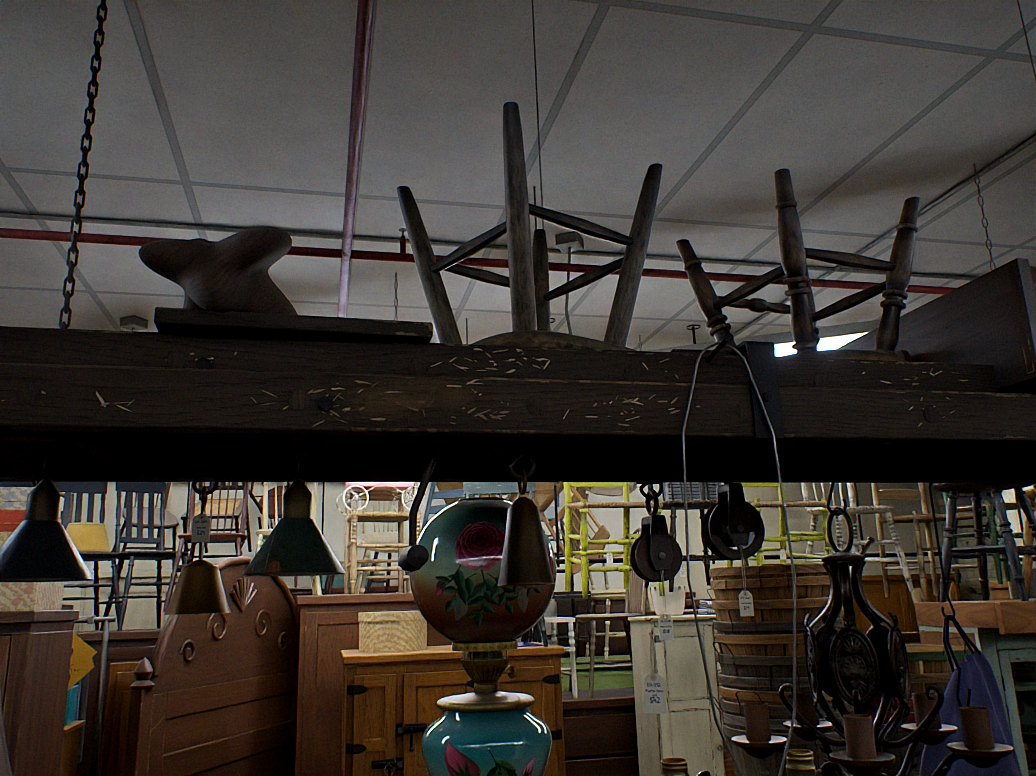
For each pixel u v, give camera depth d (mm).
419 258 1311
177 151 2881
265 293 1029
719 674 2976
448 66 2471
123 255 3704
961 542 8527
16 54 2359
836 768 1328
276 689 4565
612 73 2529
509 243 1138
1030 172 3216
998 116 2826
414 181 3136
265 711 4456
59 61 2394
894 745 1235
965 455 1444
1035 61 2535
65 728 3477
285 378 963
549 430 1019
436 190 3210
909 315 1433
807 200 3388
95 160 2922
